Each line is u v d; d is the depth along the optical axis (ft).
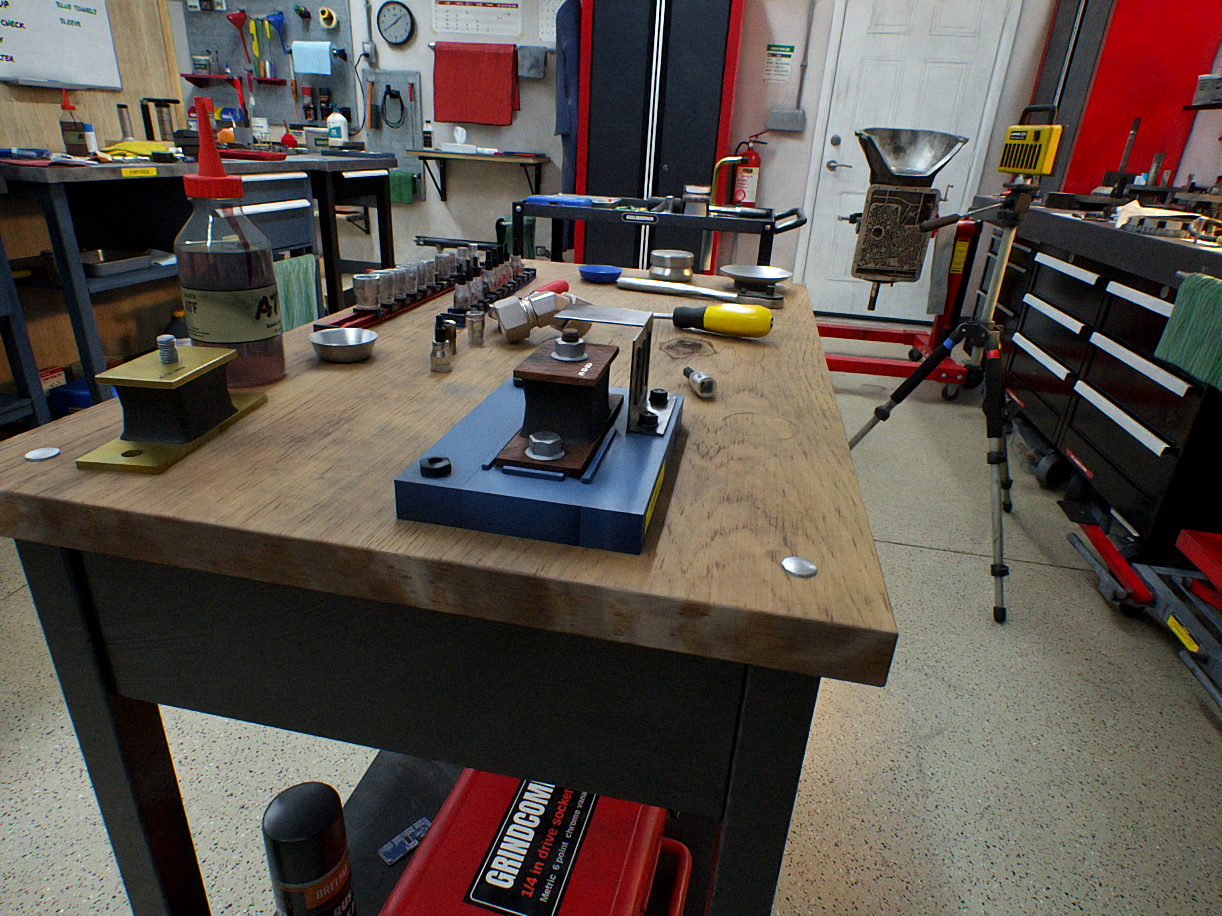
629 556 1.132
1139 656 5.538
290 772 4.132
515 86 15.276
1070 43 12.036
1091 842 3.993
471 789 2.607
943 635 5.647
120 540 1.208
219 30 16.124
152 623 1.403
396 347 2.124
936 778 4.345
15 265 7.028
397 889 2.248
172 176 6.946
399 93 15.878
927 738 4.640
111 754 1.559
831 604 1.042
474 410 1.480
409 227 17.067
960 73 13.785
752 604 1.031
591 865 2.362
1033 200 11.241
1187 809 4.235
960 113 14.038
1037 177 11.228
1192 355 5.211
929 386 11.729
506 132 15.817
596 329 2.451
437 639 1.276
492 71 15.111
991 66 13.653
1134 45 10.699
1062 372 7.903
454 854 2.371
